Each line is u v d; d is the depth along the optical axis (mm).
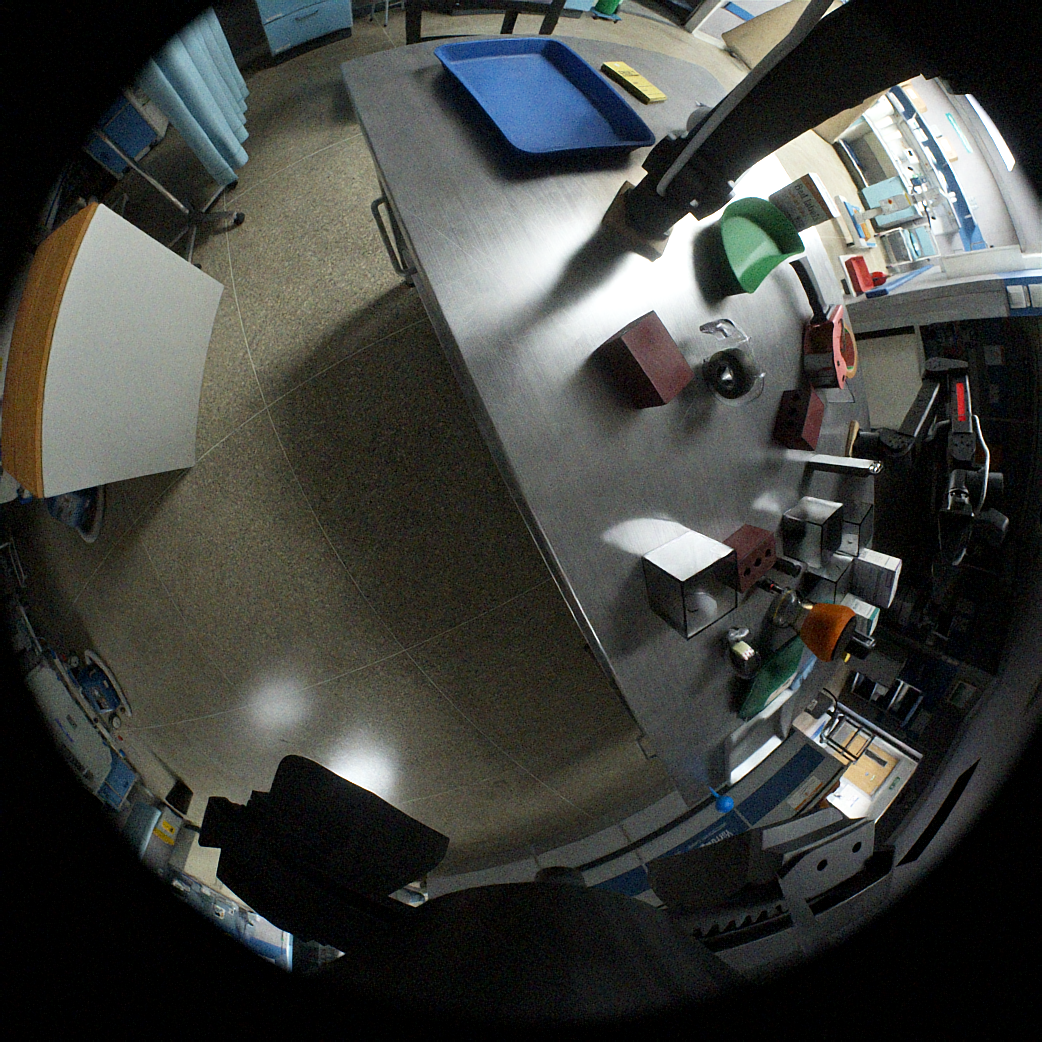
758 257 360
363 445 1043
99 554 580
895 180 1326
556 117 261
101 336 256
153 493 752
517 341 288
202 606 860
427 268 258
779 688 403
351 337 986
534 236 280
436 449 1115
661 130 302
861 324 989
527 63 234
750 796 1276
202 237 683
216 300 764
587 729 1455
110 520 630
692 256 331
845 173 1962
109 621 577
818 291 354
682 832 1254
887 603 441
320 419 988
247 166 675
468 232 263
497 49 206
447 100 226
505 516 1206
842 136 1590
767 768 1420
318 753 1053
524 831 1496
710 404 354
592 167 285
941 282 554
